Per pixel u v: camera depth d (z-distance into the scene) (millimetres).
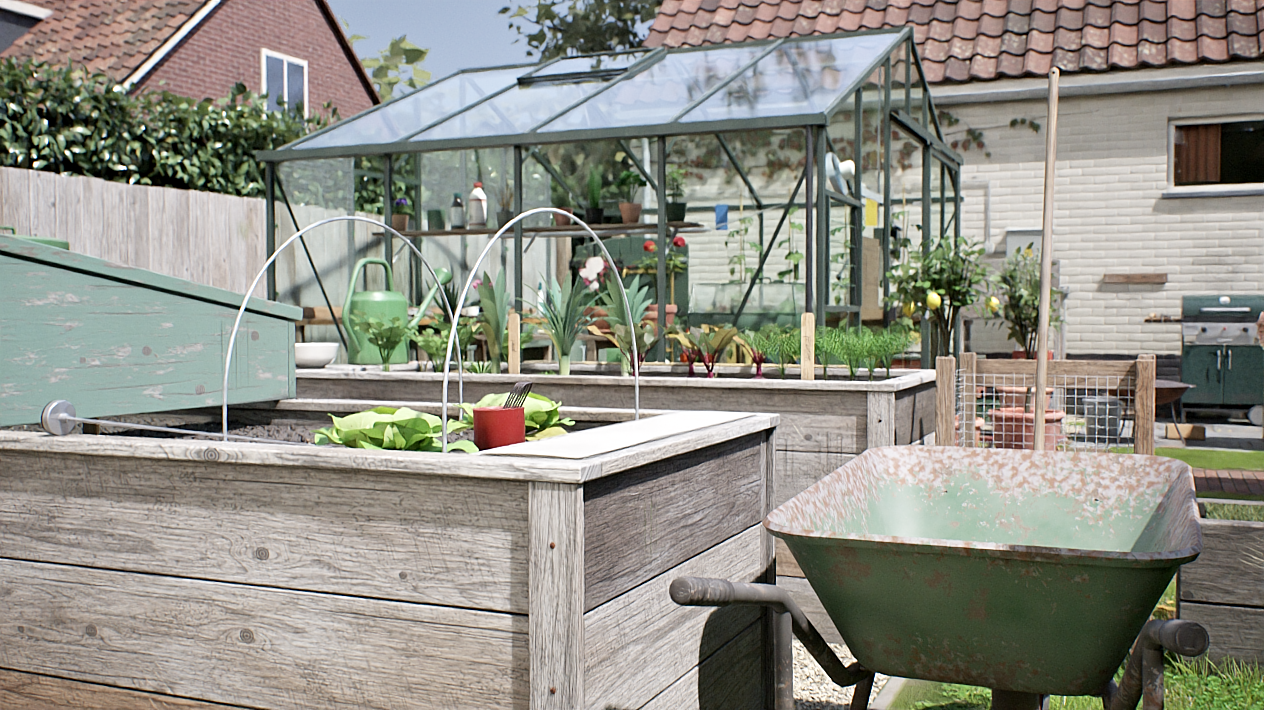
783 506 1936
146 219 6454
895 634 1804
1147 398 2985
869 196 6223
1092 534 2283
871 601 1786
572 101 39902
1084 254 10766
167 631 1760
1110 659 1712
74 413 1864
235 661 1711
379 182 10954
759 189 11935
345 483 1628
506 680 1537
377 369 4358
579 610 1480
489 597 1545
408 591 1593
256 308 2534
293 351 2653
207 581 1730
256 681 1697
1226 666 2934
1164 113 10476
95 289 2158
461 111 6770
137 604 1781
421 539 1583
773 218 11888
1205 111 10349
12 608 1884
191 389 2375
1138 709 2667
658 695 1764
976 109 11096
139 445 1744
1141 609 1658
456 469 1535
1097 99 10684
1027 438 5729
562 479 1476
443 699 1576
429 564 1579
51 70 7756
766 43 7344
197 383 2389
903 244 8484
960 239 5315
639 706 1694
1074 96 10757
